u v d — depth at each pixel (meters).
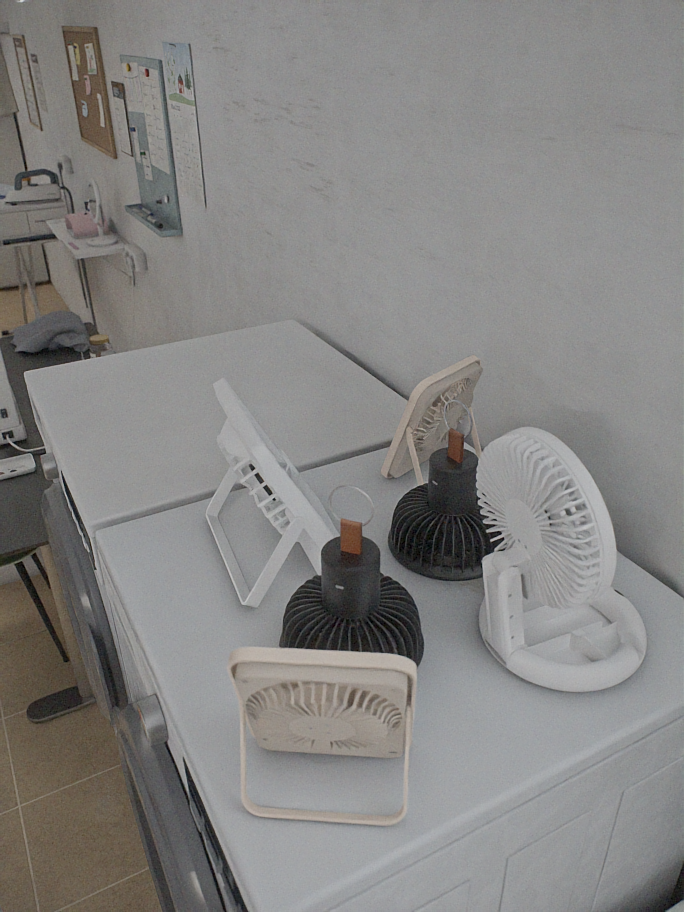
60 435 1.273
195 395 1.398
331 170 1.501
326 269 1.631
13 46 4.718
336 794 0.681
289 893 0.605
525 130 1.004
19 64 4.640
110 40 2.699
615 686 0.784
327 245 1.598
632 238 0.894
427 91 1.168
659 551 0.981
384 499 1.090
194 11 1.928
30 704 2.306
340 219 1.519
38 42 3.938
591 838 0.807
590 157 0.919
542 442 0.696
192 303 2.615
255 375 1.471
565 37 0.907
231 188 2.010
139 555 0.987
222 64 1.854
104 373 1.491
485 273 1.154
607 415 1.002
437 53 1.124
